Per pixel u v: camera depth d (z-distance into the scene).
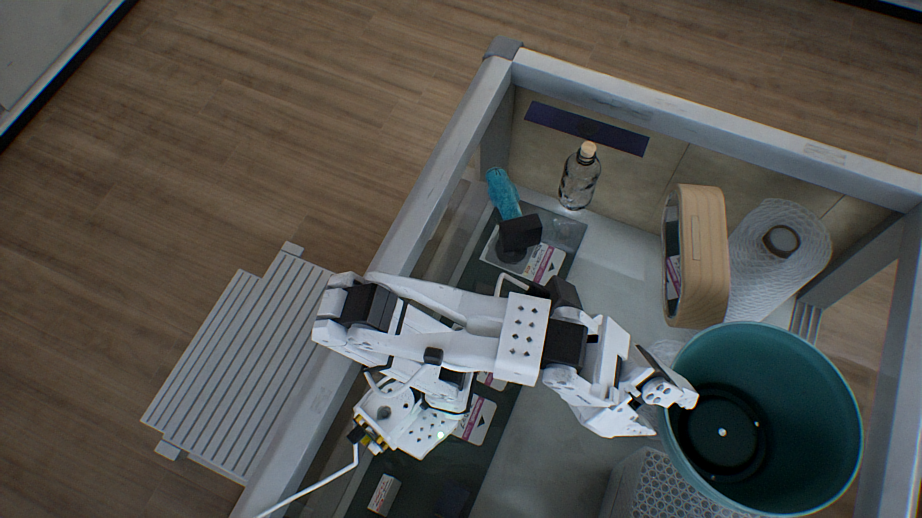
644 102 0.796
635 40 2.050
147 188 1.850
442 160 0.766
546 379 0.406
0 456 1.529
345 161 1.874
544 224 1.081
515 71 0.844
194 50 2.076
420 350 0.416
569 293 0.503
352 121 1.937
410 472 0.912
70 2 1.930
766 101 1.932
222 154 1.895
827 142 1.863
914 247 0.714
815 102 1.926
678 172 0.913
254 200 1.823
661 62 2.008
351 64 2.035
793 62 1.995
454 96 1.969
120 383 1.600
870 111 1.907
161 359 1.624
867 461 0.638
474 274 1.044
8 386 1.603
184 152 1.902
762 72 1.981
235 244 1.763
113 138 1.930
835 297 0.971
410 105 1.958
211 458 1.029
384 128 1.922
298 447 0.624
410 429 0.616
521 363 0.400
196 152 1.901
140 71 2.043
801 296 1.009
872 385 1.553
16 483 1.501
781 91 1.947
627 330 1.002
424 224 0.728
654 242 1.067
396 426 0.560
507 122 0.948
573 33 2.069
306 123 1.938
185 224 1.794
